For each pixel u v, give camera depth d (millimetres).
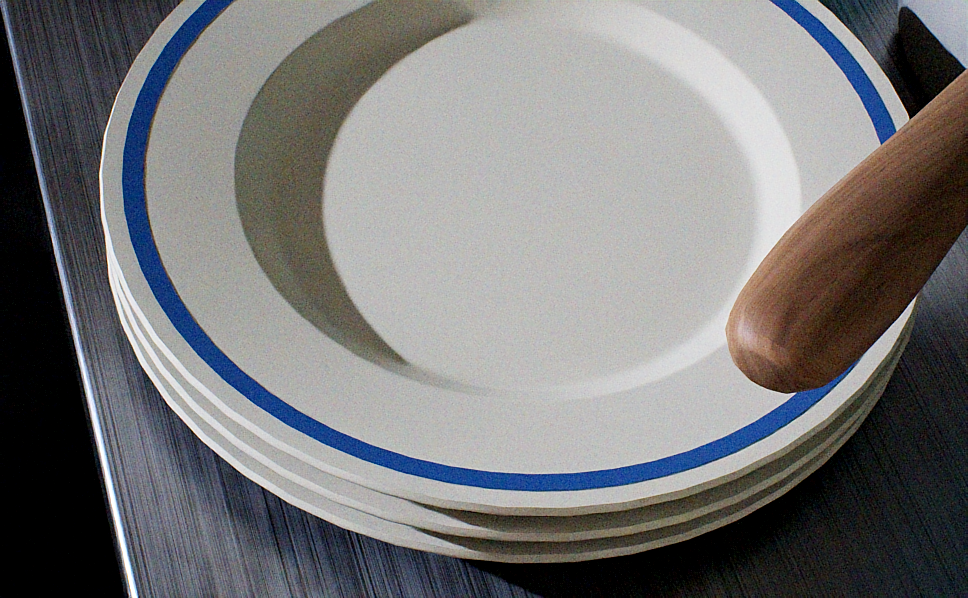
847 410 501
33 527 505
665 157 551
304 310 505
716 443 482
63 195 563
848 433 510
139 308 494
